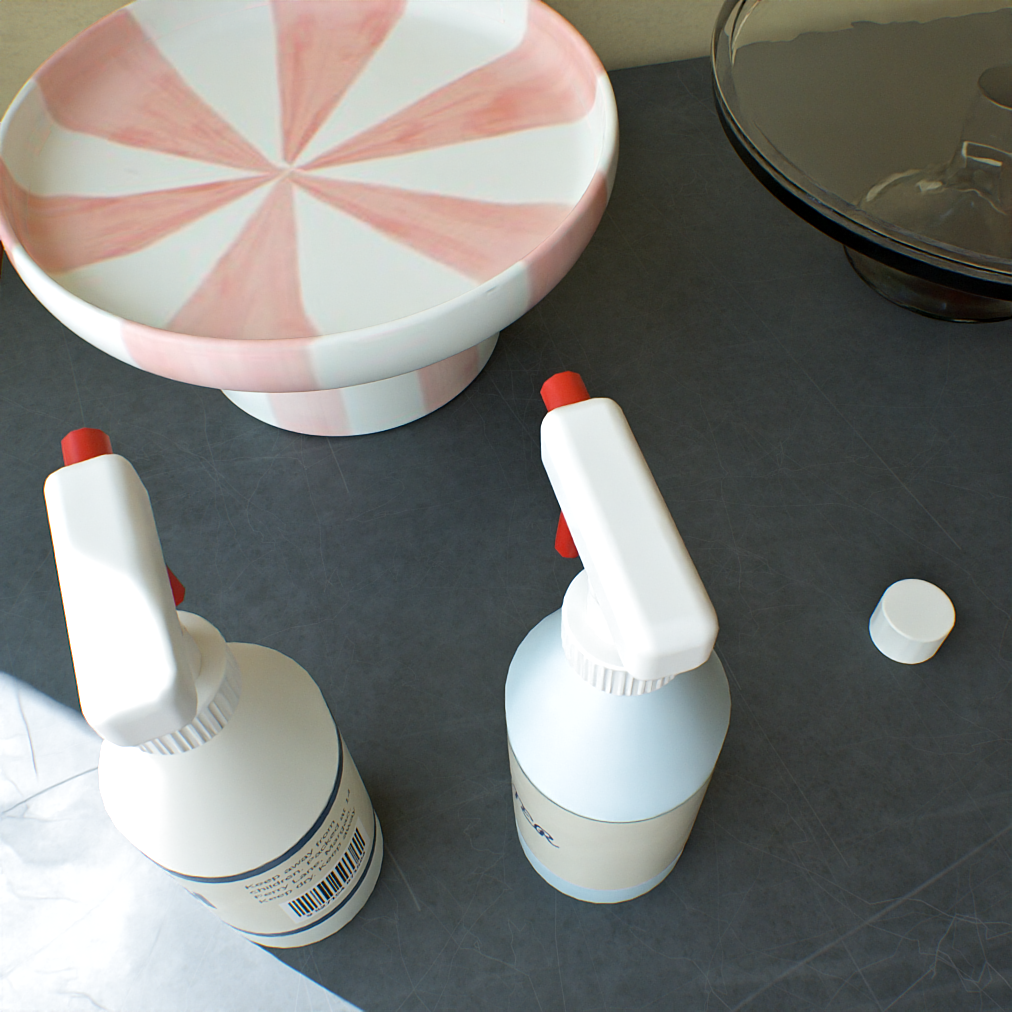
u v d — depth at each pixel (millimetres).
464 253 439
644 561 234
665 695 278
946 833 405
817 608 461
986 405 523
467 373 525
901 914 388
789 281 576
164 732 230
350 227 450
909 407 524
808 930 386
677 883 396
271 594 472
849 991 374
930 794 413
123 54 518
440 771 423
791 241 594
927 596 439
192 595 472
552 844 346
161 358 394
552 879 385
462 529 489
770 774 419
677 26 693
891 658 446
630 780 288
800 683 441
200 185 468
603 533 239
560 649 285
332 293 428
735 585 469
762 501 494
